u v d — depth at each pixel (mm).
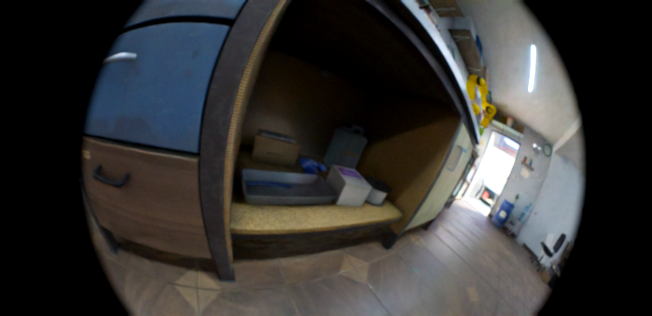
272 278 387
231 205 341
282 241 552
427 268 621
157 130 114
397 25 197
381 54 417
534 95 746
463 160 730
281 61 655
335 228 445
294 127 870
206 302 202
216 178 192
